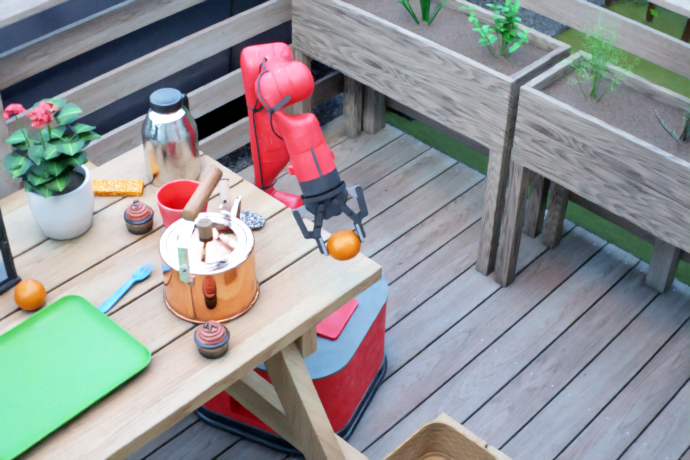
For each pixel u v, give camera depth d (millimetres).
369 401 2691
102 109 3136
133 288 1959
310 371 2399
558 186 3096
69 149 1904
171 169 2180
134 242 2077
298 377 1963
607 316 2995
